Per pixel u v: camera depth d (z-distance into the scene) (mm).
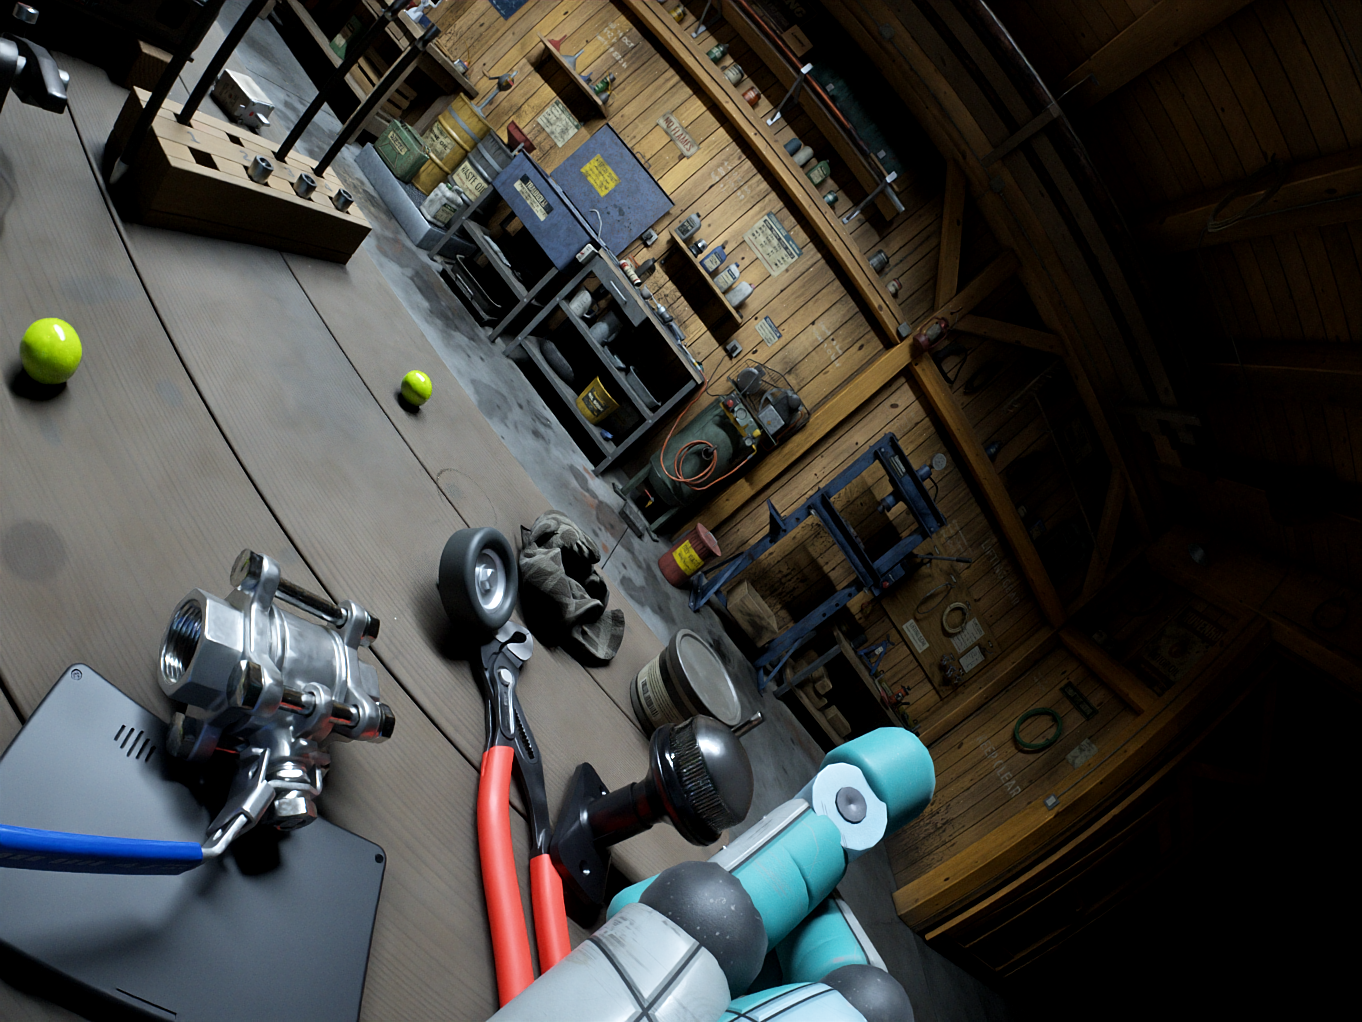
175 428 187
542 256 3454
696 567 3163
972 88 2268
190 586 163
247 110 352
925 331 3284
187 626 128
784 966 89
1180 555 3121
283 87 2253
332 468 280
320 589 227
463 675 284
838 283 3383
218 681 119
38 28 148
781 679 4017
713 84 2980
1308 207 1173
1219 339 2252
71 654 106
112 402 158
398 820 192
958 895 2779
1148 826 2721
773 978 116
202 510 184
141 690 125
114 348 168
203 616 119
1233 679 2322
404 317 472
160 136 197
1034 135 2116
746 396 3269
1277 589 2250
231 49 211
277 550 214
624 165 3206
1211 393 2548
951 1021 2390
